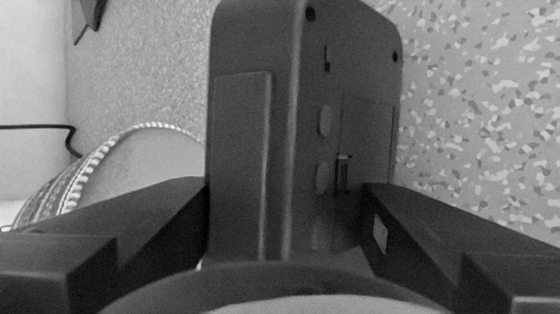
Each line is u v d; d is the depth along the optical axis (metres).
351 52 0.109
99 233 0.071
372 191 0.111
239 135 0.101
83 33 0.491
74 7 0.511
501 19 0.115
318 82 0.098
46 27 0.572
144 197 0.098
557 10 0.104
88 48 0.474
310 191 0.100
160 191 0.104
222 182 0.106
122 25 0.376
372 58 0.119
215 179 0.108
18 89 0.529
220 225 0.107
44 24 0.570
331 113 0.104
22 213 0.258
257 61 0.099
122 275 0.057
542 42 0.107
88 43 0.474
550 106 0.105
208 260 0.114
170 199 0.096
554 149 0.105
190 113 0.268
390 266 0.088
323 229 0.106
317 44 0.096
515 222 0.112
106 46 0.417
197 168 0.183
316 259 0.105
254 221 0.098
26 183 0.518
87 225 0.075
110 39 0.406
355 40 0.110
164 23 0.300
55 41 0.579
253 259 0.098
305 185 0.098
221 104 0.105
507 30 0.114
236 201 0.102
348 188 0.115
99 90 0.438
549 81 0.106
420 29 0.135
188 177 0.124
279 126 0.094
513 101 0.113
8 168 0.504
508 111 0.114
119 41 0.383
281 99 0.093
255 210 0.097
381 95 0.126
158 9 0.309
